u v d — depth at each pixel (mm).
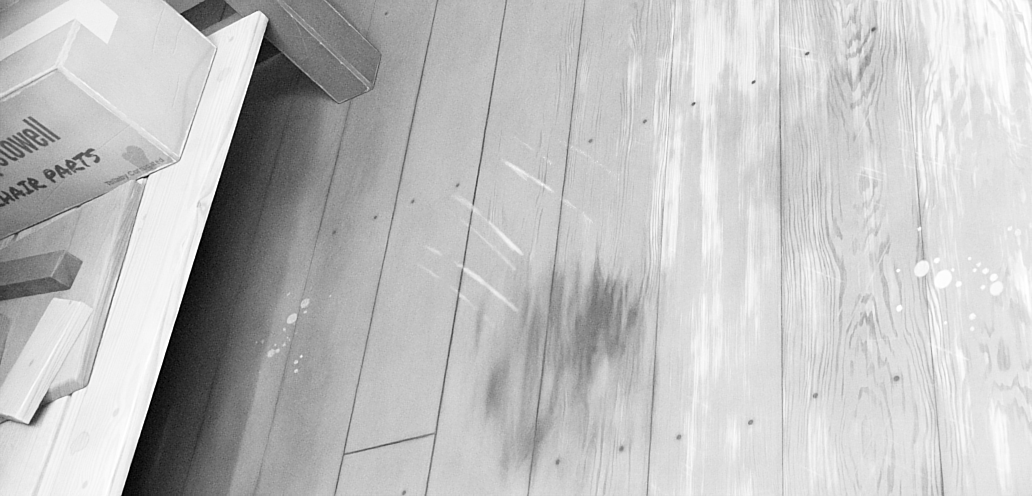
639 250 1336
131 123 1570
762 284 1213
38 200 1728
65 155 1638
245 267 1781
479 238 1505
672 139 1397
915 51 1255
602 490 1196
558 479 1235
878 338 1105
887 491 1023
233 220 1870
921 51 1250
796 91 1323
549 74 1596
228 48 1716
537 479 1251
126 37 1599
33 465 1439
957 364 1046
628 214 1375
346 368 1525
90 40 1549
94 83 1537
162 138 1605
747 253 1245
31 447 1463
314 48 1773
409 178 1658
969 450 1000
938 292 1093
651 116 1438
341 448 1452
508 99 1620
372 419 1447
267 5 1716
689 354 1221
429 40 1811
